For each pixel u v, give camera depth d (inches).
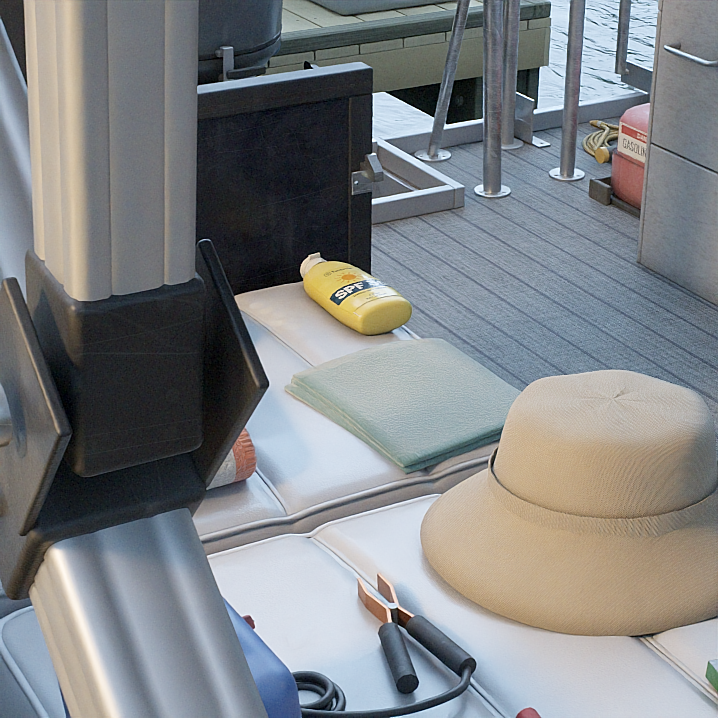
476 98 188.26
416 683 48.81
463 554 53.81
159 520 14.09
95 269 12.13
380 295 71.50
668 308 116.89
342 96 76.22
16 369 12.64
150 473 14.08
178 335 12.72
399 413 63.62
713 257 116.41
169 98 11.76
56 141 11.85
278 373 67.60
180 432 13.19
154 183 12.02
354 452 61.96
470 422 63.33
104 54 11.33
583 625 51.53
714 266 116.52
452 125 147.29
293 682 39.15
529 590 52.24
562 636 51.41
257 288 78.08
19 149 15.34
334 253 79.46
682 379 107.02
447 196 133.06
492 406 64.61
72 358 12.41
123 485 13.96
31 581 14.40
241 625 40.64
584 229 130.16
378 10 189.03
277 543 56.75
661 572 52.49
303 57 174.24
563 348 110.98
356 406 63.96
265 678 38.87
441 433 62.57
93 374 12.50
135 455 13.08
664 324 114.50
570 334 112.95
